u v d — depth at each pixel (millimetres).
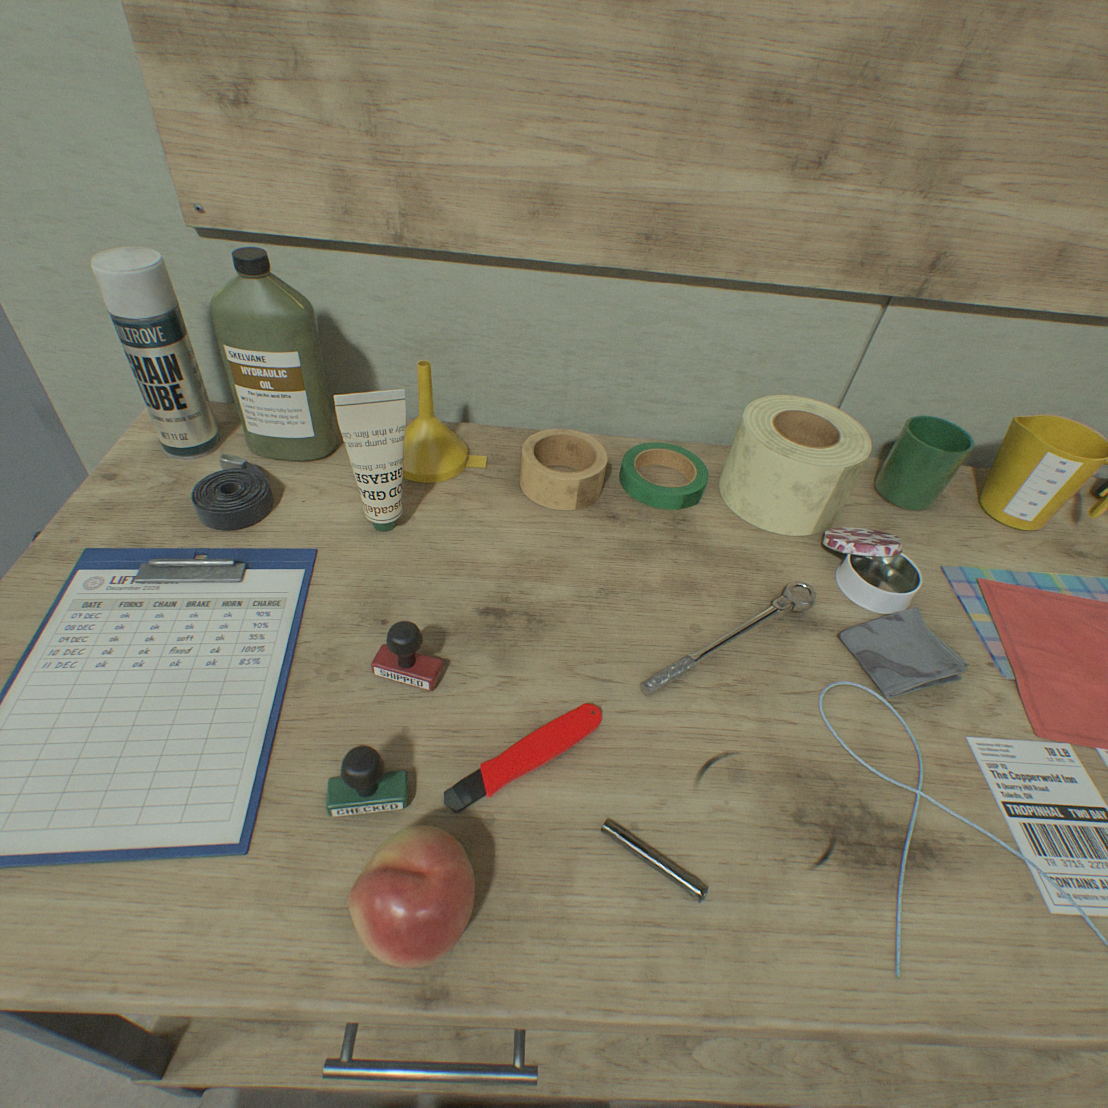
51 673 565
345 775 467
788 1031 440
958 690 647
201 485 719
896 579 743
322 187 706
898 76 629
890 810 550
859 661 656
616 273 783
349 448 653
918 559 781
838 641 678
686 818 529
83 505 718
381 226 733
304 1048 939
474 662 618
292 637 616
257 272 657
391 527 732
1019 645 691
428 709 578
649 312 817
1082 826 554
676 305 810
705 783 552
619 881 490
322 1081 915
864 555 721
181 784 507
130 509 721
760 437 747
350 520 740
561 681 612
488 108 652
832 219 720
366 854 487
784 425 810
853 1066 983
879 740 598
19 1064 1065
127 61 644
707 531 782
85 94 664
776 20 601
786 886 498
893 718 616
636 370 874
